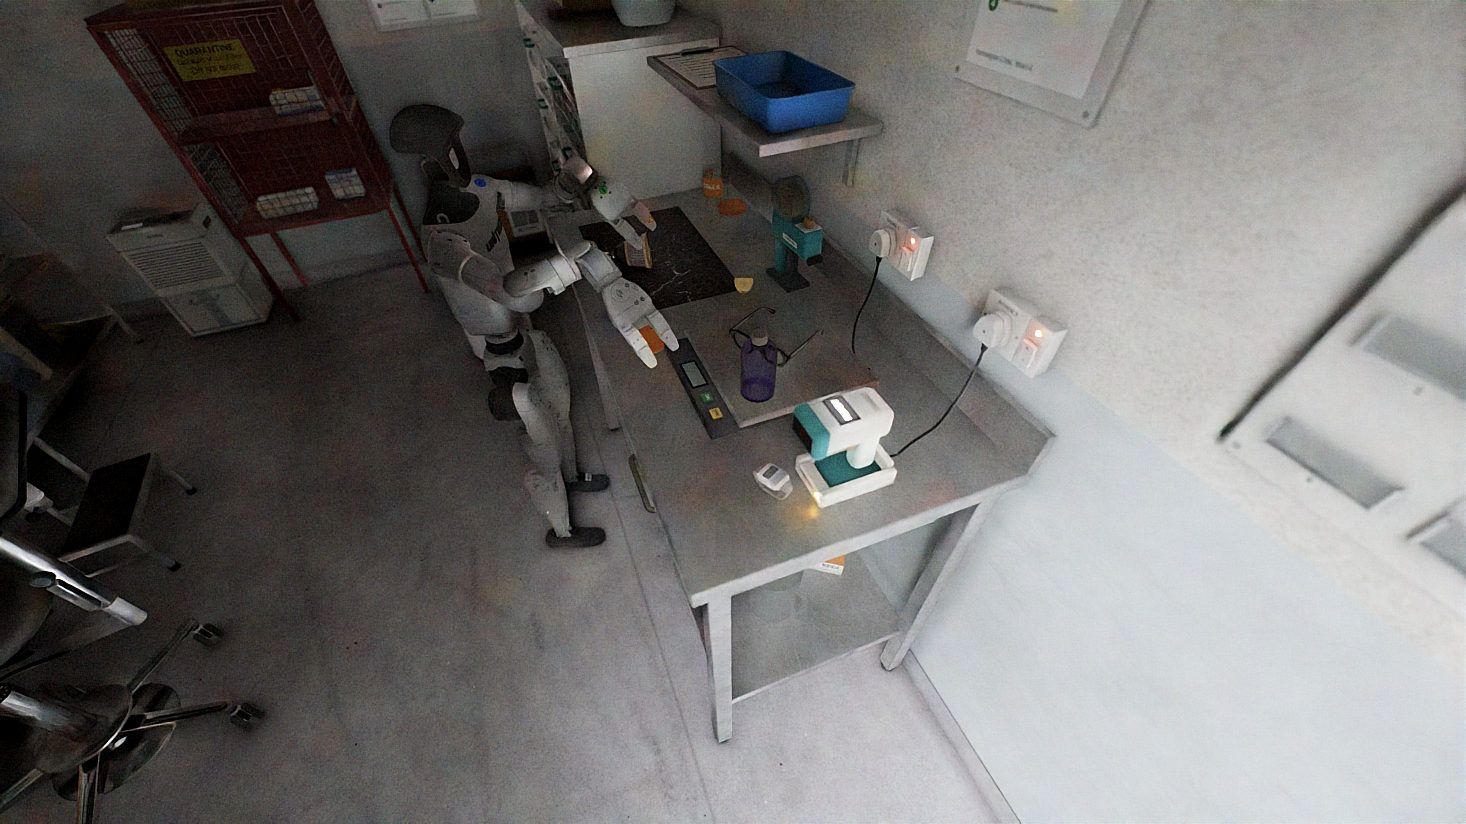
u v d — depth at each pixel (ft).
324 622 5.648
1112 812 3.085
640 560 5.989
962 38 2.575
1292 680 2.027
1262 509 1.965
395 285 10.272
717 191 5.386
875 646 5.232
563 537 6.158
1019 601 3.333
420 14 8.405
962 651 4.089
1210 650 2.290
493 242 3.892
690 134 5.560
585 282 4.468
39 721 4.189
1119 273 2.213
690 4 5.527
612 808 4.425
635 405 3.427
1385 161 1.464
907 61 2.977
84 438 7.733
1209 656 2.301
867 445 2.728
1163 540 2.351
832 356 3.440
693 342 3.608
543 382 5.326
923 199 3.155
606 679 5.129
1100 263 2.275
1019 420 2.854
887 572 4.892
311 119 7.897
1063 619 3.030
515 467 7.003
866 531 2.721
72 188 8.383
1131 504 2.446
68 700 4.824
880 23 3.089
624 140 5.379
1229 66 1.712
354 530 6.433
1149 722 2.680
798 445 3.135
